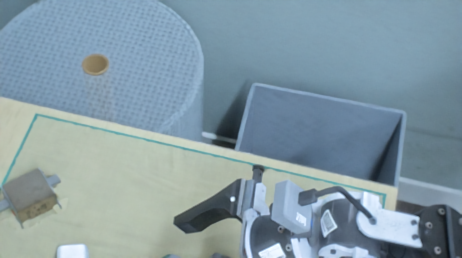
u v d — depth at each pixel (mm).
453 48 1594
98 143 1060
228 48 1759
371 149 1737
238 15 1672
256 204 841
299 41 1687
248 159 1053
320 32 1651
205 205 866
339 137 1729
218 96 1901
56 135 1065
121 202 1011
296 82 1792
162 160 1048
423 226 759
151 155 1051
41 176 994
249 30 1698
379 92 1749
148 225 994
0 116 1081
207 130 2019
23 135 1065
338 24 1621
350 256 759
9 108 1088
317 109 1675
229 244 982
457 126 1773
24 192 981
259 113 1725
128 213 1003
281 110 1702
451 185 1946
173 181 1030
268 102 1691
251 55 1759
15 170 1033
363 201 751
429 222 764
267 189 1027
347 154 1768
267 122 1742
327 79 1758
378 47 1643
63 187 1021
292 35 1678
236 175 1038
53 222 992
